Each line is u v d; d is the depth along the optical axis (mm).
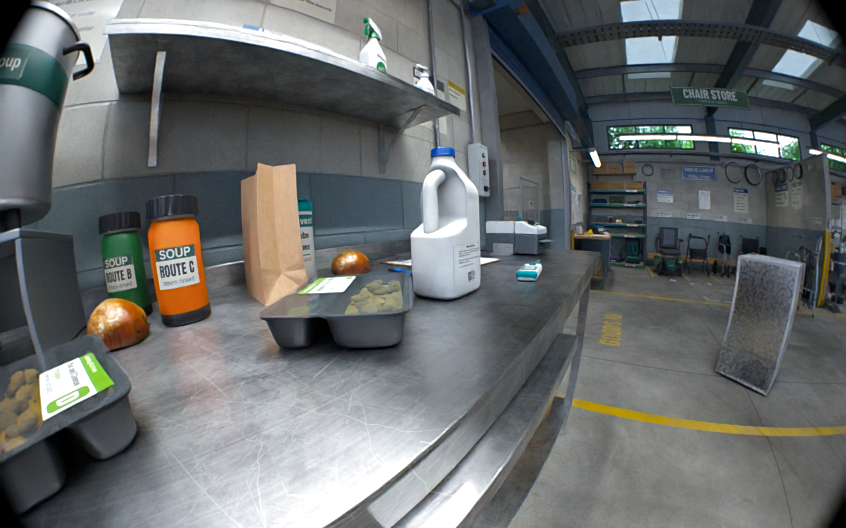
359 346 255
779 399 612
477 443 187
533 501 760
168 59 278
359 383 198
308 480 104
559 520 647
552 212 3576
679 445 775
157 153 404
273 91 562
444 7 1155
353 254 658
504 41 1619
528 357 253
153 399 137
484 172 1418
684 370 1324
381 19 850
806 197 1402
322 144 771
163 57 257
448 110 799
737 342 1011
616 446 926
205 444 111
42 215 132
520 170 4141
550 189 3531
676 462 695
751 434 568
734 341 1036
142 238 410
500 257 881
